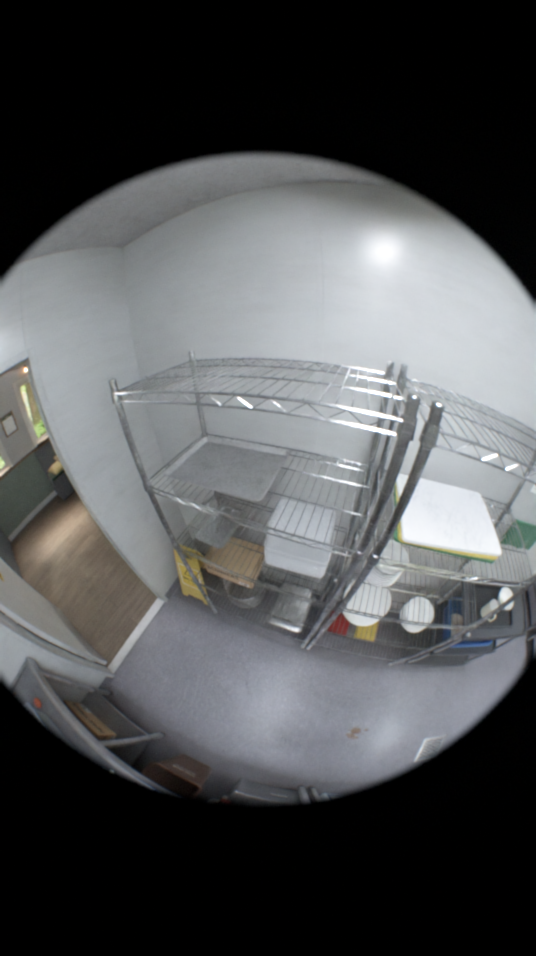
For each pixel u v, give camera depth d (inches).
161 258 23.39
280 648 55.05
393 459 14.19
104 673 38.90
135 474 48.10
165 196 9.99
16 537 82.22
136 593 68.82
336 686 43.23
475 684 25.19
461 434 23.23
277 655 53.31
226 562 47.76
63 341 22.97
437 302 15.22
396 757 16.20
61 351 23.48
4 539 67.71
